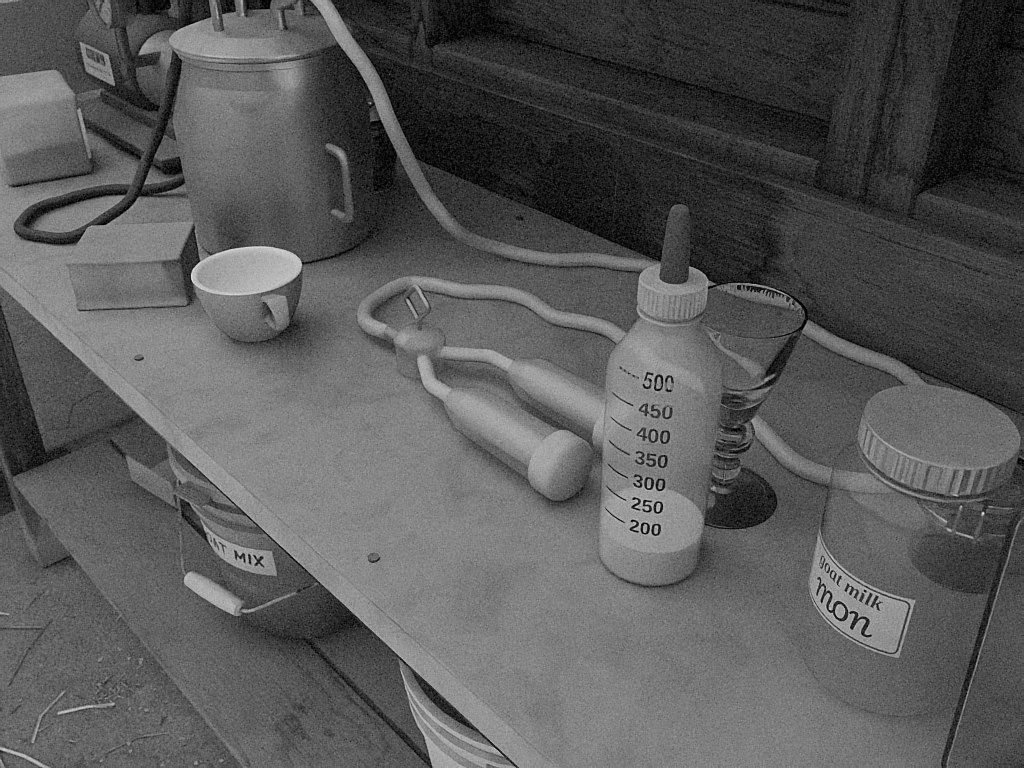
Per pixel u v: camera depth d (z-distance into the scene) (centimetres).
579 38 116.6
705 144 97.3
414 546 67.7
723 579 65.0
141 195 119.3
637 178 101.8
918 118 80.8
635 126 103.0
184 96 98.0
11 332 241.9
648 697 57.1
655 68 110.0
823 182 89.3
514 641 60.6
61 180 123.3
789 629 61.4
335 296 97.8
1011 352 79.2
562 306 96.1
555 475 69.1
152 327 92.7
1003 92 84.1
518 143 113.2
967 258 79.1
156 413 82.5
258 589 127.3
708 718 55.9
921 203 83.1
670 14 105.9
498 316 94.5
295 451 76.7
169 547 148.1
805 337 91.1
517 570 65.7
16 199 118.3
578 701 56.8
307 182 99.1
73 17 158.6
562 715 56.0
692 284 55.6
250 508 74.0
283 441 77.8
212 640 132.8
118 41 121.0
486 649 60.1
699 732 55.1
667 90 106.8
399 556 66.9
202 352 89.0
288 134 96.1
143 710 148.1
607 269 102.7
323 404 82.1
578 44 117.0
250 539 121.2
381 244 107.8
